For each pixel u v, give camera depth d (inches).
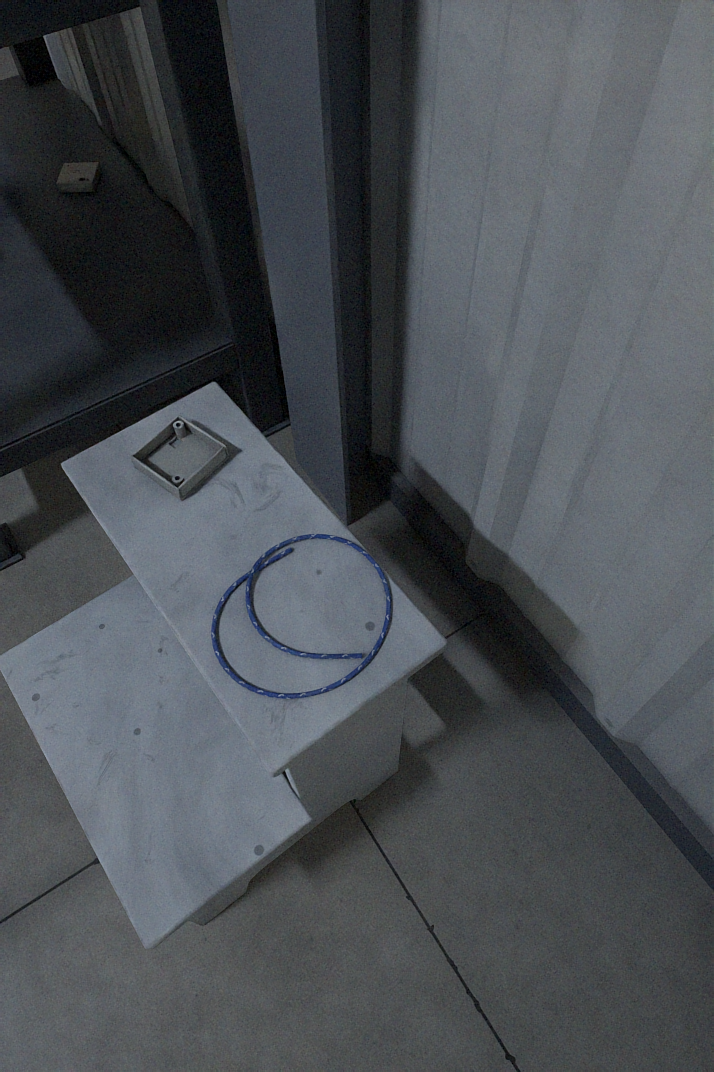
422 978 36.69
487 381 34.88
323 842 40.17
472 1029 35.52
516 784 41.58
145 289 49.98
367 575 26.62
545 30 22.25
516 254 28.52
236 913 38.42
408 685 44.83
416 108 29.44
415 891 38.78
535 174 25.55
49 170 57.74
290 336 41.78
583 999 36.07
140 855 30.90
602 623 36.66
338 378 38.54
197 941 37.78
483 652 45.87
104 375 45.77
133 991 36.67
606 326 26.18
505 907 38.29
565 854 39.58
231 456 29.67
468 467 41.02
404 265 36.27
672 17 18.66
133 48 55.04
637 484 29.00
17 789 42.05
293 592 26.32
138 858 30.84
